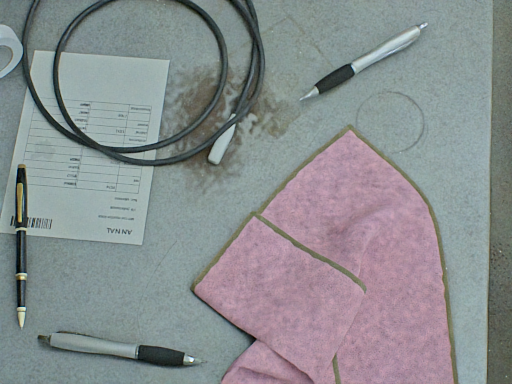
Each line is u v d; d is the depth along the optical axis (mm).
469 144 919
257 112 937
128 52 965
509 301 1748
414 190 901
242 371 843
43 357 859
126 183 914
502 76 1908
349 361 847
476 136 922
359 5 976
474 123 927
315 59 956
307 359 827
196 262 886
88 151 927
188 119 936
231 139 928
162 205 906
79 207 907
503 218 1804
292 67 954
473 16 968
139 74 955
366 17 971
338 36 964
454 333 856
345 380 841
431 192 903
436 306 861
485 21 966
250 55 960
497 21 1952
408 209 891
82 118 940
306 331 839
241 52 961
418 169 912
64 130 930
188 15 978
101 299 876
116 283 881
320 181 908
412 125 928
